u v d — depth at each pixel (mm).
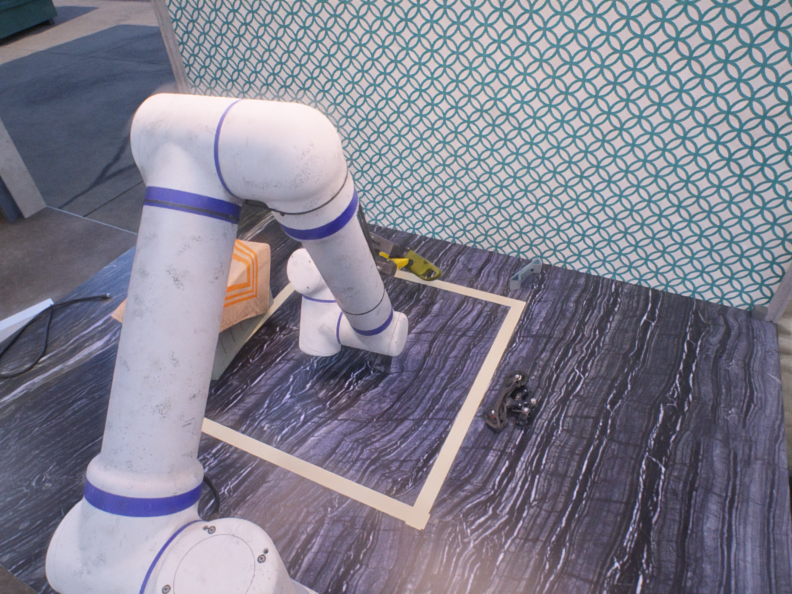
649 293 1445
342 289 931
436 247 1665
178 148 684
